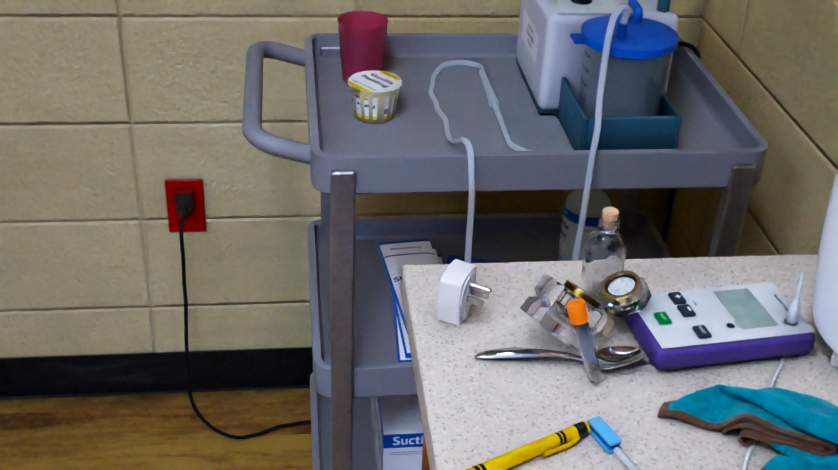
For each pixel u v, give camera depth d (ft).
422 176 4.708
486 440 3.002
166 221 6.998
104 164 6.739
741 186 4.893
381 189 4.718
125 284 7.210
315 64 5.697
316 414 6.557
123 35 6.325
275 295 7.392
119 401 7.587
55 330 7.336
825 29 5.155
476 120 5.234
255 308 7.429
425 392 3.166
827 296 3.225
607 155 4.759
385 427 5.829
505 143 5.045
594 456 2.969
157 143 6.706
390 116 5.161
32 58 6.334
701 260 3.824
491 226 6.475
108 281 7.183
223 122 6.683
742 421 3.040
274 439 7.339
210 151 6.775
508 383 3.212
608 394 3.191
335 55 5.784
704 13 6.646
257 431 7.397
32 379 7.508
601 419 3.040
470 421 3.065
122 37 6.330
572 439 2.991
